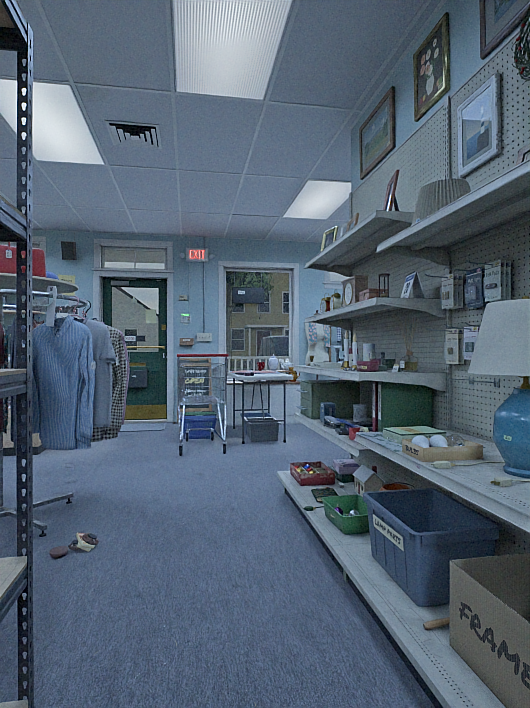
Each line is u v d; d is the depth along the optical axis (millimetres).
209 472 3632
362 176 3028
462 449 1395
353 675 1341
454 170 1928
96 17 2182
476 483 1147
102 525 2516
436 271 2071
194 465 3858
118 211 5201
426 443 1451
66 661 1402
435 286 2080
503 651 1019
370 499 1717
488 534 1421
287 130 3309
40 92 2805
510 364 1141
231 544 2266
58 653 1440
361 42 2364
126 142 3454
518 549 1555
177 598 1766
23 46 1122
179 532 2418
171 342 6264
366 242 2411
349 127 3266
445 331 1979
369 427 2353
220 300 6384
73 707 1219
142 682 1313
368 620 1618
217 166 3949
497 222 1584
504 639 1016
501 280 1587
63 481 3378
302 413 2975
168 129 3292
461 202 1313
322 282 6663
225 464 3892
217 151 3654
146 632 1550
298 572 1975
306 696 1259
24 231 1083
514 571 1265
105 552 2175
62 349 2395
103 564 2051
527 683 946
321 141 3482
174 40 2337
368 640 1505
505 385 1620
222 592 1811
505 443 1209
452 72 2026
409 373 1942
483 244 1740
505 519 980
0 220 938
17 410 1119
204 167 3968
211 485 3276
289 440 4951
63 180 4256
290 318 6679
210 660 1408
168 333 6257
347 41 2357
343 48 2411
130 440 4962
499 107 1634
